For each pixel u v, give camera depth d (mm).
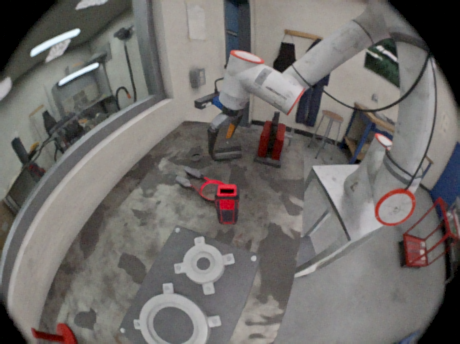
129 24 1421
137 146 557
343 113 1764
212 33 694
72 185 319
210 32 671
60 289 205
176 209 413
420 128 78
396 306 435
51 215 249
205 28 610
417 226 917
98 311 204
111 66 2426
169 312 220
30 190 1724
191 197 439
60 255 272
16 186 1216
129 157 533
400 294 500
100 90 3046
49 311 128
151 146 636
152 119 586
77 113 2386
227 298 250
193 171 483
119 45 1935
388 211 194
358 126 1753
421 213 1015
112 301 232
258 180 473
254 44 1578
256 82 268
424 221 897
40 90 1206
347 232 319
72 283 234
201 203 424
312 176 499
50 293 177
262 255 319
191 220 389
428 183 1160
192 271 273
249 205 413
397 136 142
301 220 370
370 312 571
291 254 313
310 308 796
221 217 354
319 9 715
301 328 698
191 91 774
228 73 287
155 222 386
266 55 1657
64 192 293
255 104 2352
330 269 979
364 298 696
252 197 430
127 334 176
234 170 507
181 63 601
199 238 329
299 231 350
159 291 257
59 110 2041
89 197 391
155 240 351
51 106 1781
